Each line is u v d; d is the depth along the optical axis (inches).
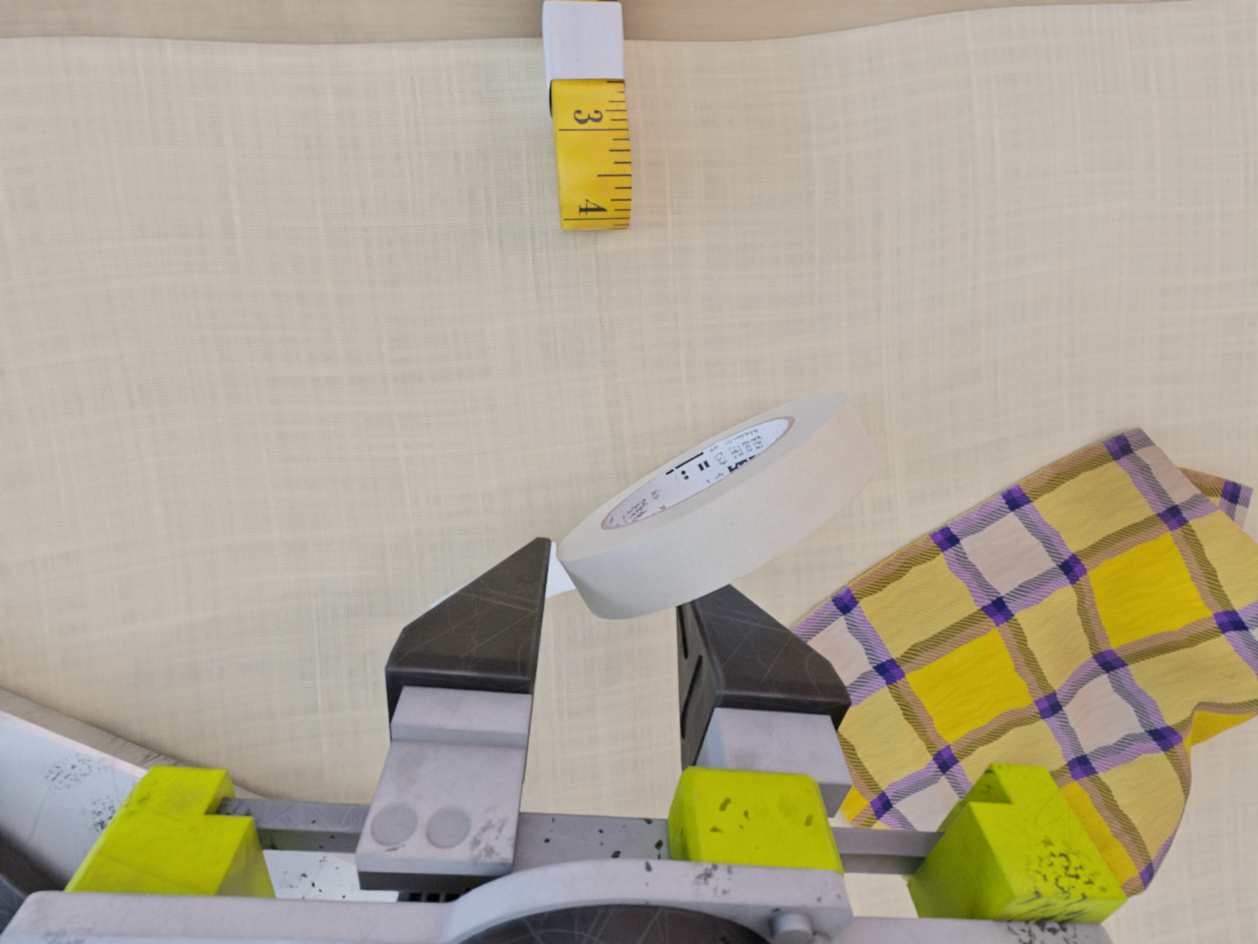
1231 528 8.62
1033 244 8.80
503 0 7.71
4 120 7.12
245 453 7.69
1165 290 9.11
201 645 7.79
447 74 7.67
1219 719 8.74
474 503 8.08
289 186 7.54
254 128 7.45
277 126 7.47
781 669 4.94
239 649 7.85
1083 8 8.64
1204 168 9.04
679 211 8.14
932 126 8.49
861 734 8.87
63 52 7.14
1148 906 9.84
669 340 8.25
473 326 7.92
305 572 7.88
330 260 7.66
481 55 7.70
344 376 7.77
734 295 8.30
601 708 8.49
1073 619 8.65
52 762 7.23
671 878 3.39
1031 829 4.25
